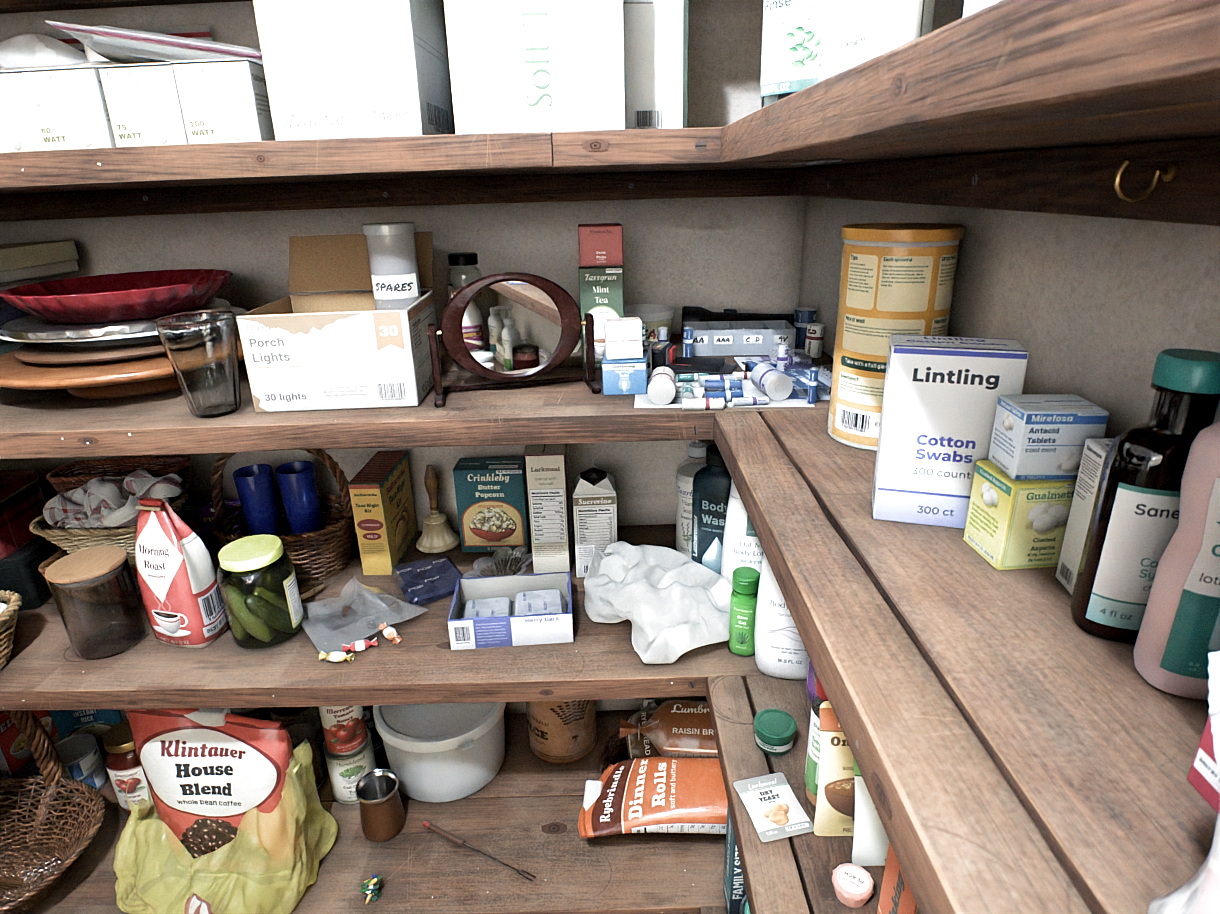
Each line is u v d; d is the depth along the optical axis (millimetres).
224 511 1249
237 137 747
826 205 1088
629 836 1262
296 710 1409
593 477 1238
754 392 913
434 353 891
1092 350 498
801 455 702
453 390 946
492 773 1382
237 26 1099
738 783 794
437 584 1186
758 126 560
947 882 273
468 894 1163
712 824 1157
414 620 1116
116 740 1278
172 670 1009
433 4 801
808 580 483
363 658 1028
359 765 1323
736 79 1135
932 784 317
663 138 735
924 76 268
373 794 1295
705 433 849
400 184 1150
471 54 723
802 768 815
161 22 1094
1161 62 153
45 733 1248
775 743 822
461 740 1285
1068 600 451
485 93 736
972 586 470
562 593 1163
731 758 832
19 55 975
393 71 725
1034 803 306
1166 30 151
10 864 1222
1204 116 233
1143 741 336
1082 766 323
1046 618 433
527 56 725
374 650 1045
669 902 1142
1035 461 467
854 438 713
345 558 1261
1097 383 494
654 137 735
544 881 1182
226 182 973
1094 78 175
